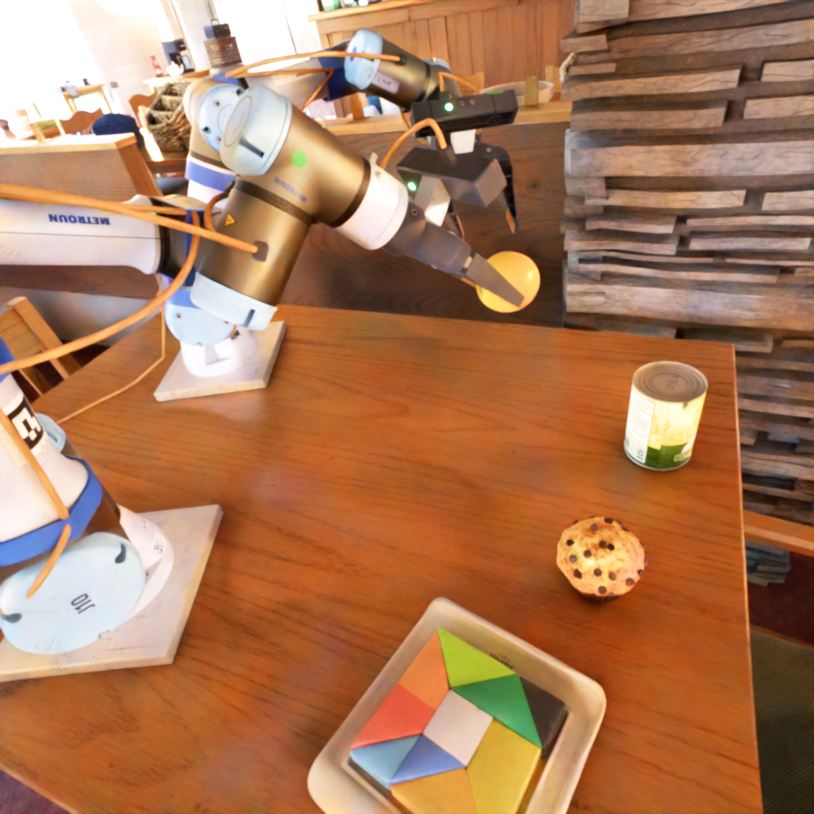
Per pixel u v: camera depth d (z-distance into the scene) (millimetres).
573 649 472
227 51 5815
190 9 7237
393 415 761
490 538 576
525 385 771
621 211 845
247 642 522
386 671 466
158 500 695
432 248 461
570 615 496
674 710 424
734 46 660
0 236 366
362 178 410
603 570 462
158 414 848
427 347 885
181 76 5799
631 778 394
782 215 761
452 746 400
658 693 435
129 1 6728
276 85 715
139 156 1797
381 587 548
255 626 534
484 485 635
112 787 441
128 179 1787
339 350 918
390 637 505
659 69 709
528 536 571
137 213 294
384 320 976
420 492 641
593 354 805
